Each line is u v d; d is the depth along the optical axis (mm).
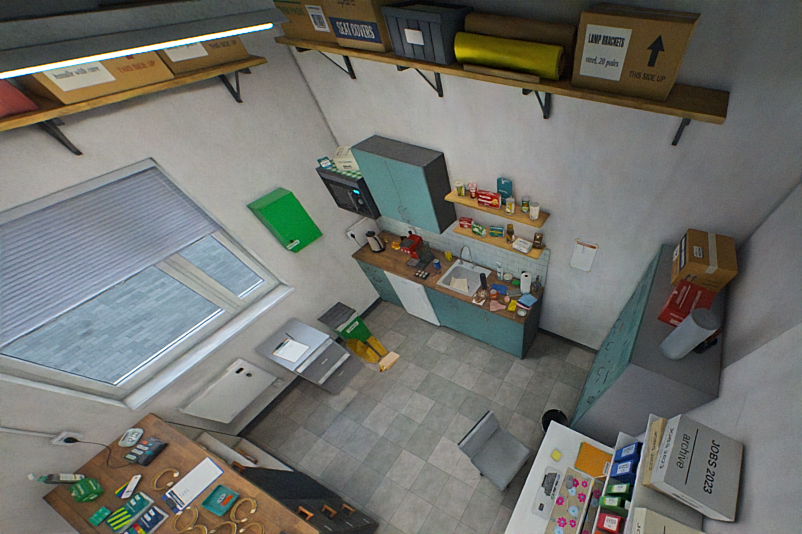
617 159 1679
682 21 983
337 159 2356
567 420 2785
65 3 1282
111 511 1736
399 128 2169
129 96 1322
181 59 1458
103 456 1910
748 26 1103
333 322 3050
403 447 2859
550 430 2255
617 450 1597
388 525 2487
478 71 1320
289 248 2442
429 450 2848
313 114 2327
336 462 2765
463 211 2576
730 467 969
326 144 2506
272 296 2644
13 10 1193
